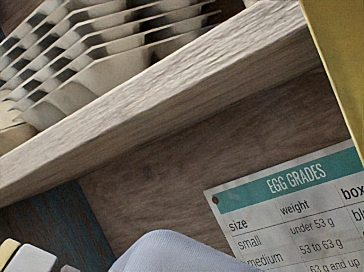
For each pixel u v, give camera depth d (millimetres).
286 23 368
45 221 966
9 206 951
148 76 450
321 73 674
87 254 979
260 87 639
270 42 379
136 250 199
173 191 869
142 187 907
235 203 800
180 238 200
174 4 622
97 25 591
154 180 887
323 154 698
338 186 698
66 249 969
